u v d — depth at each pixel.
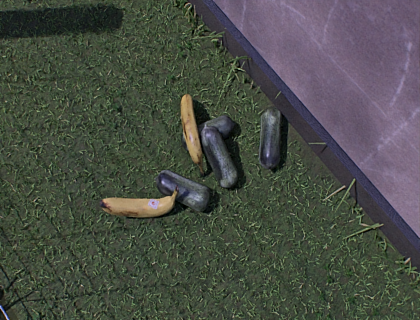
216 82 1.160
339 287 1.013
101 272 1.007
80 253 1.007
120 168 1.082
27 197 1.053
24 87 1.136
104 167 1.081
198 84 1.156
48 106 1.125
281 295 1.004
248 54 1.102
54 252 1.017
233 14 1.005
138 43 1.187
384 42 0.669
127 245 1.027
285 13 0.836
